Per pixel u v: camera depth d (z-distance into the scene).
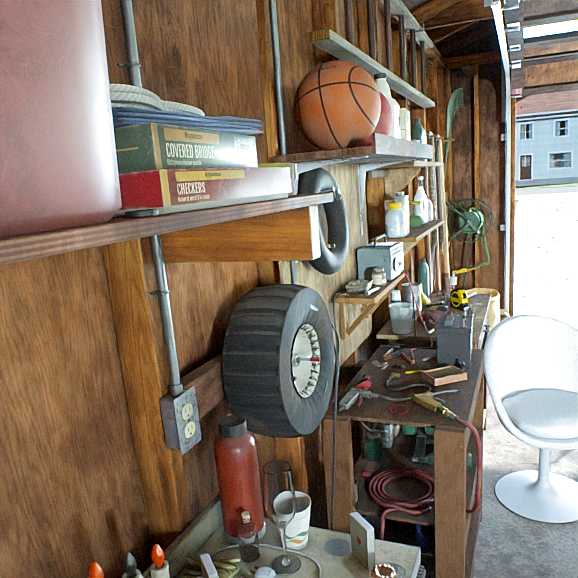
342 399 1.742
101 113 0.431
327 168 1.781
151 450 1.047
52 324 0.871
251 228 0.898
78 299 0.923
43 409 0.857
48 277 0.862
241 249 0.915
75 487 0.922
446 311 2.575
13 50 0.351
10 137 0.354
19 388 0.814
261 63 1.392
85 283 0.937
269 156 1.447
